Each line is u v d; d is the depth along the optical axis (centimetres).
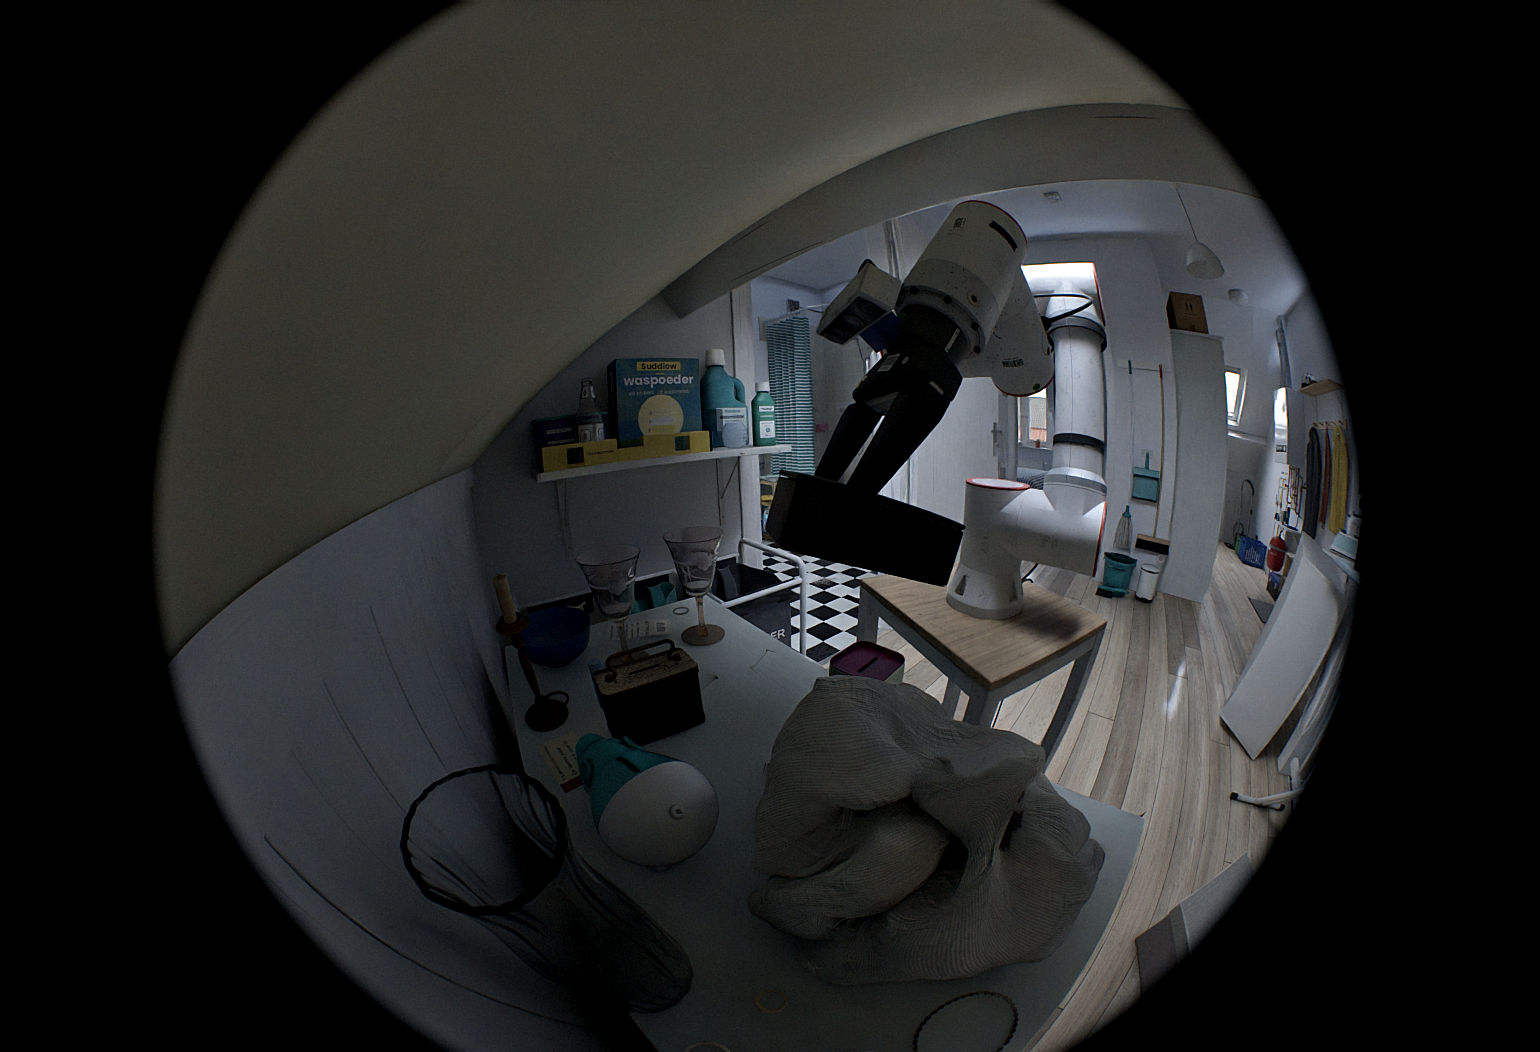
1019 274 22.1
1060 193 119.2
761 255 68.4
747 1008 10.0
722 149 11.1
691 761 35.1
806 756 20.2
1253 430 150.3
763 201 36.3
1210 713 65.9
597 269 19.7
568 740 36.5
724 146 10.8
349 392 5.7
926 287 21.8
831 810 18.3
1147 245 113.2
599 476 101.2
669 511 115.5
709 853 24.1
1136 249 123.4
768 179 23.4
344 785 6.0
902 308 24.6
